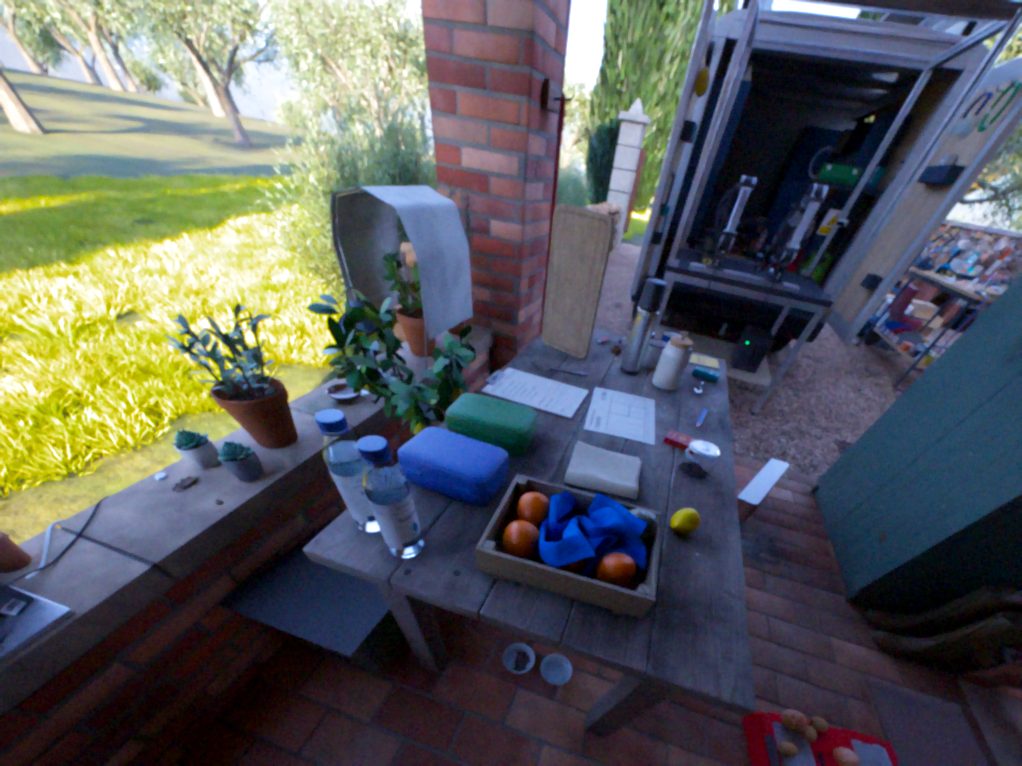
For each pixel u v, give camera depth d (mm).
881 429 1760
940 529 1292
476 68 1239
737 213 2123
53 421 1716
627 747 1112
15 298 2375
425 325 1310
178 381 2020
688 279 2390
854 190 2463
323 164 2370
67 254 3150
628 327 4055
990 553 1249
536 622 527
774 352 4094
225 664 998
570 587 528
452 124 1363
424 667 1182
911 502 1450
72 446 1608
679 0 6576
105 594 678
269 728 1029
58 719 680
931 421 1487
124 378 2005
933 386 1538
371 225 1290
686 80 1945
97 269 2998
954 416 1390
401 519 501
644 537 577
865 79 2853
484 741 1074
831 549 1874
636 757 1097
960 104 1593
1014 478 1113
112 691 753
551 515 580
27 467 1448
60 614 630
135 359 2123
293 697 1090
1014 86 1737
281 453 1011
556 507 587
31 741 653
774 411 2990
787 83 3319
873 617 1544
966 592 1398
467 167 1444
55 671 638
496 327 1888
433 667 1142
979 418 1288
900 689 1359
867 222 2686
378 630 994
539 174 1512
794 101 3870
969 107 1984
